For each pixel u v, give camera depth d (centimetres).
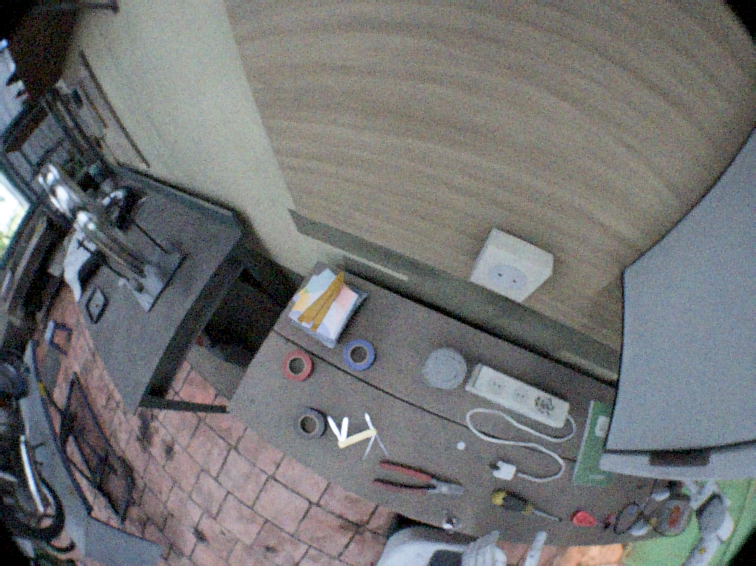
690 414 6.4
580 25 7.0
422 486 37.8
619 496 28.5
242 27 15.7
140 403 45.9
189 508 85.5
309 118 25.8
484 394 42.5
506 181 22.0
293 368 49.0
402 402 45.7
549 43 9.5
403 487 37.0
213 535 78.9
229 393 108.4
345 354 48.4
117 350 50.2
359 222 40.7
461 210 28.4
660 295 13.7
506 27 10.1
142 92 31.5
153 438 104.4
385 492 37.5
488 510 34.1
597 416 39.2
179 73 25.2
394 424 43.8
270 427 43.3
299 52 18.0
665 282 13.4
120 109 40.7
